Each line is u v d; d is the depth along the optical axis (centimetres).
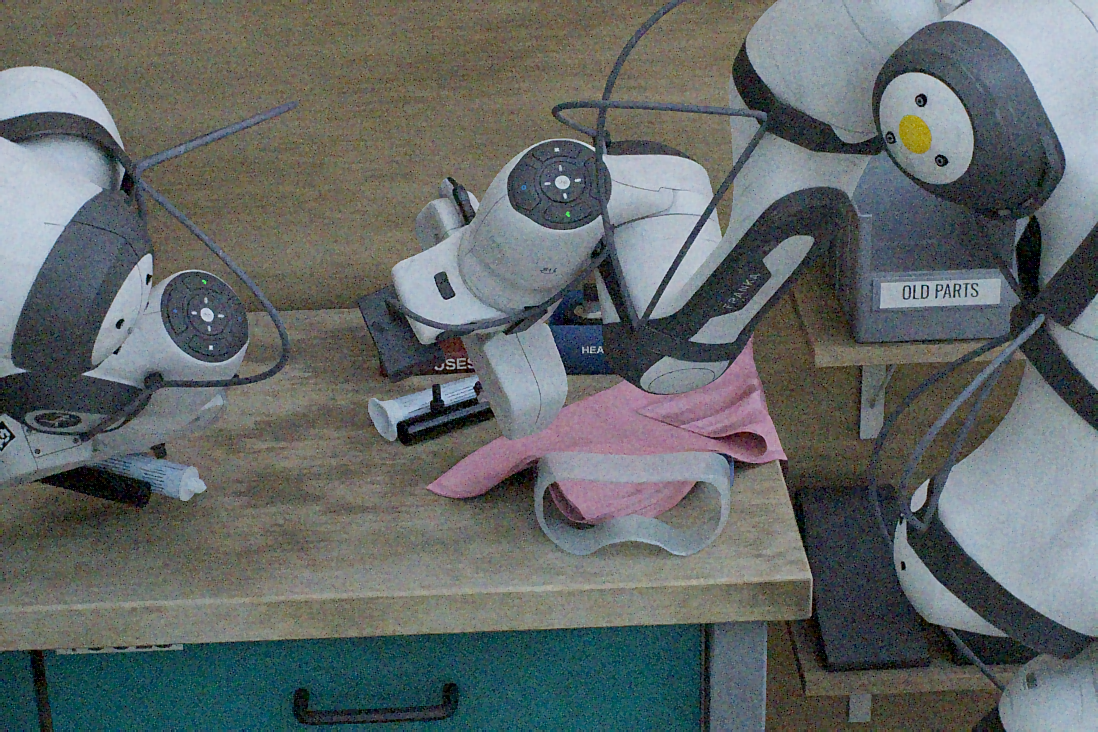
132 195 127.4
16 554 178.0
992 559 138.8
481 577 173.0
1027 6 127.0
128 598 171.3
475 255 163.3
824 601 219.2
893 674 213.5
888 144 128.6
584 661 180.4
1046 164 124.7
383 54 211.2
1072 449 134.1
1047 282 131.5
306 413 200.1
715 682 179.1
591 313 207.1
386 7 209.3
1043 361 132.3
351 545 178.0
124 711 180.8
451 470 188.1
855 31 134.5
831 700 243.7
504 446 191.6
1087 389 131.3
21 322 115.2
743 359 205.6
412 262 166.5
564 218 154.0
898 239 219.2
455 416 195.0
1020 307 135.0
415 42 210.8
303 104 213.0
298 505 184.4
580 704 182.1
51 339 115.7
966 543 139.3
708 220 161.1
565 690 181.5
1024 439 136.8
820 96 138.6
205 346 155.2
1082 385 131.3
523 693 181.5
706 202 161.7
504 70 212.3
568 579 172.4
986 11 126.9
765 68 141.1
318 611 171.5
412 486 186.9
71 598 171.5
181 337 154.4
